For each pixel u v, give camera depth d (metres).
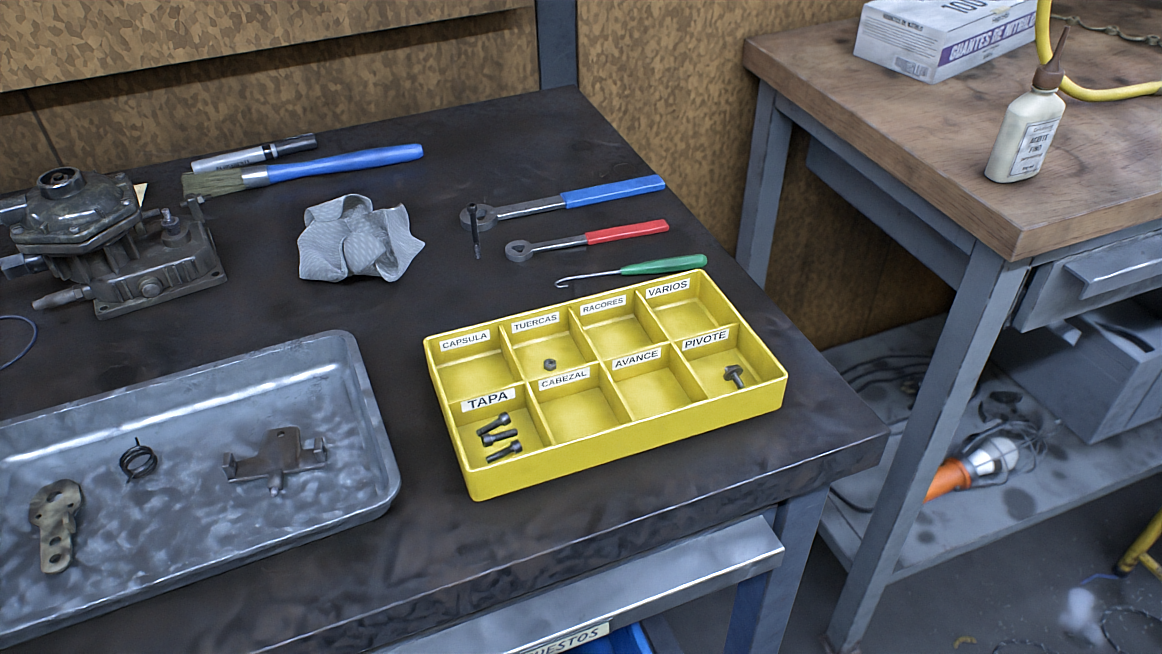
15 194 0.849
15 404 0.612
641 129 1.105
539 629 0.556
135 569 0.499
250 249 0.761
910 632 1.368
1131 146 0.829
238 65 0.860
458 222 0.787
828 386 0.606
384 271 0.723
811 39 1.062
